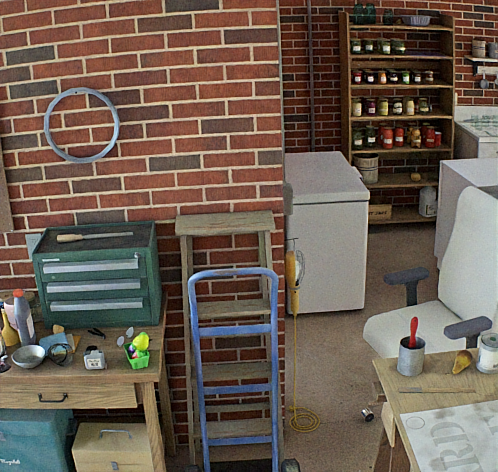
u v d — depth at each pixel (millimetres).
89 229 2633
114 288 2434
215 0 2326
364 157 5389
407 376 2351
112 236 2539
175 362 2953
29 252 2721
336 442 3093
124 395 2299
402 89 5238
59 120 2501
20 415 2529
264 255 2702
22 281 2779
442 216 4559
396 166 5516
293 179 4177
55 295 2481
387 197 5629
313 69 5174
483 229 2853
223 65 2432
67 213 2658
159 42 2388
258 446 3116
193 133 2534
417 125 5368
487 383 2246
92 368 2260
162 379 2882
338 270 4103
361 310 4282
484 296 2820
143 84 2453
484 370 2308
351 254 4060
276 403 2609
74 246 2481
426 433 2035
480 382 2258
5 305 2494
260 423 2842
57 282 2459
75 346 2401
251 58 2422
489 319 2698
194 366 2789
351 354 3811
